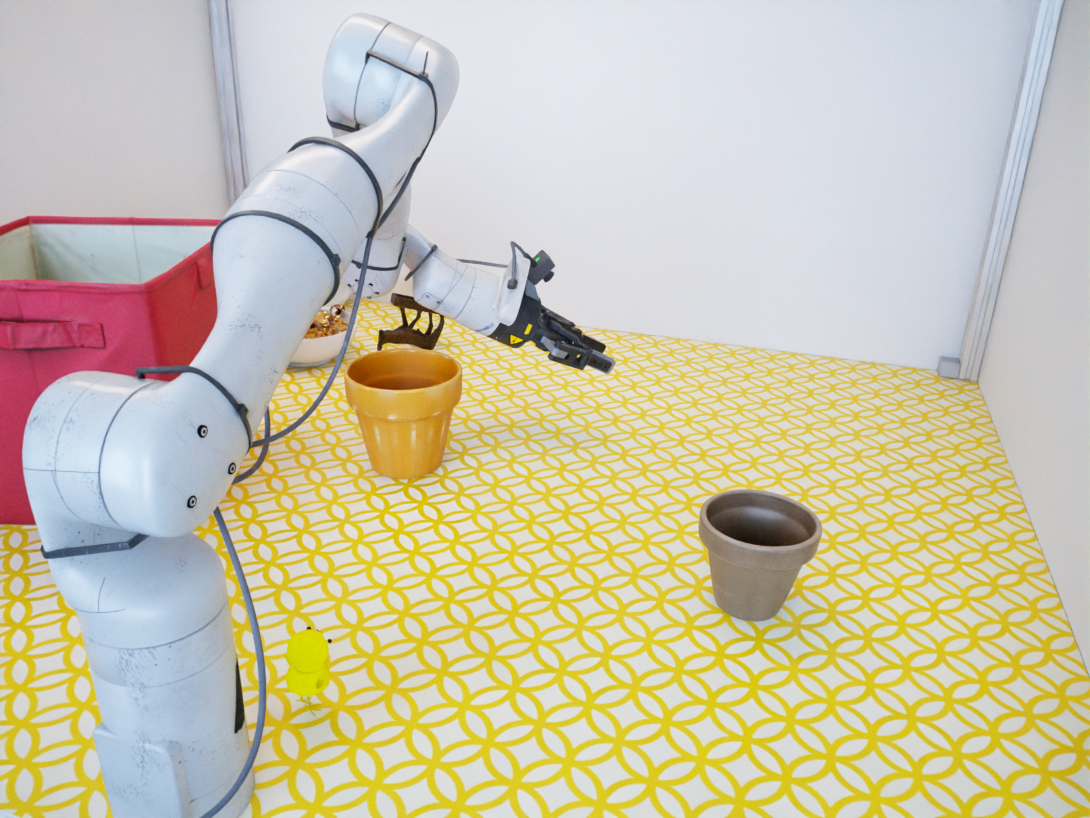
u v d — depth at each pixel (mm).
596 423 1274
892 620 881
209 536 981
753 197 1476
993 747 730
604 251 1581
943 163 1378
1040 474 1050
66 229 1115
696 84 1432
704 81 1427
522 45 1483
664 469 1155
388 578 921
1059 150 1157
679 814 662
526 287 1135
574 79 1481
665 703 768
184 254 1128
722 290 1550
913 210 1416
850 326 1514
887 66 1347
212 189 1662
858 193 1429
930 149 1375
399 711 750
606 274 1596
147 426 501
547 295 1642
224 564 934
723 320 1570
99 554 554
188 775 602
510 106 1527
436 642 832
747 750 722
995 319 1393
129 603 546
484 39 1496
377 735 725
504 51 1494
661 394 1375
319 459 1151
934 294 1456
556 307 1647
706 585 927
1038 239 1203
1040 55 1267
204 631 576
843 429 1280
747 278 1530
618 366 1474
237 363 555
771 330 1554
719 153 1464
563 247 1599
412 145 742
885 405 1362
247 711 744
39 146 1269
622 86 1465
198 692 585
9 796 654
